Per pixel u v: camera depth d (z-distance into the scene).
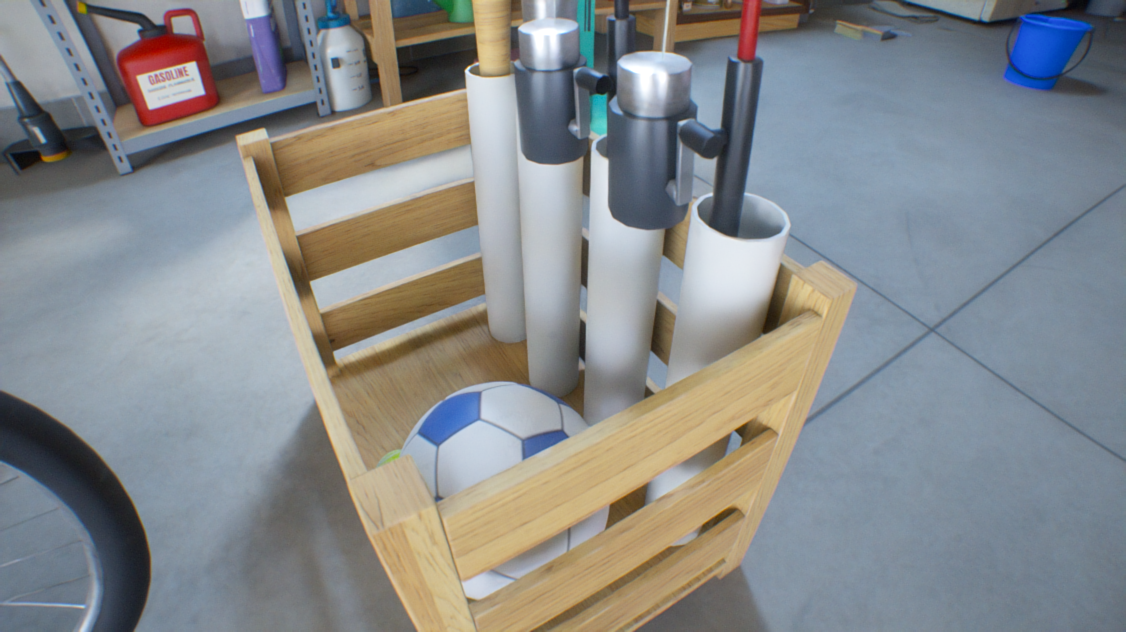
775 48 2.436
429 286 0.883
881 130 1.739
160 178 1.472
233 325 0.994
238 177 1.455
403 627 0.606
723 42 2.468
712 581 0.656
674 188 0.328
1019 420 0.832
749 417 0.419
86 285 1.087
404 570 0.285
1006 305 1.059
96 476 0.429
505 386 0.561
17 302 1.040
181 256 1.168
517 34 2.405
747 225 0.454
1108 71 2.556
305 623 0.601
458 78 2.022
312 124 1.723
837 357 0.947
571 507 0.343
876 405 0.864
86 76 1.320
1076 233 1.289
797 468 0.778
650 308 0.581
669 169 0.330
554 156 0.420
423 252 1.171
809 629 0.604
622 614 0.525
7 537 0.657
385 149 0.724
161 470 0.748
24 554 0.640
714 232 0.396
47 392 0.853
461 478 0.479
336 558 0.667
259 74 1.641
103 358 0.919
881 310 1.043
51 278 1.106
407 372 0.853
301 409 0.849
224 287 1.082
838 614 0.616
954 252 1.203
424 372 0.854
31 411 0.392
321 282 1.094
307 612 0.611
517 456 0.489
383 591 0.639
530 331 0.762
